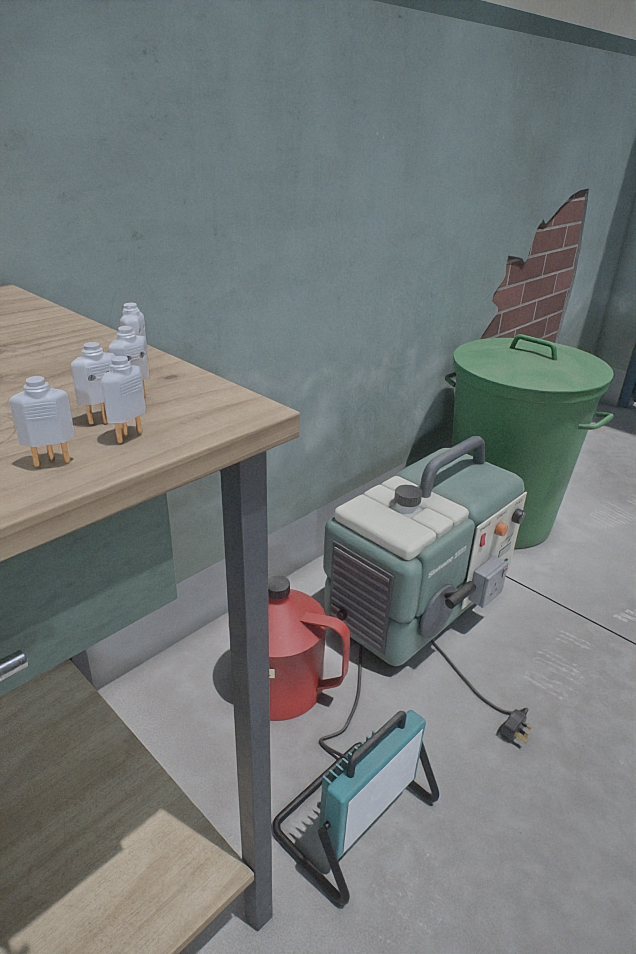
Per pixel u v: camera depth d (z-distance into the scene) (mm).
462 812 1069
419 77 1286
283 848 1009
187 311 1091
